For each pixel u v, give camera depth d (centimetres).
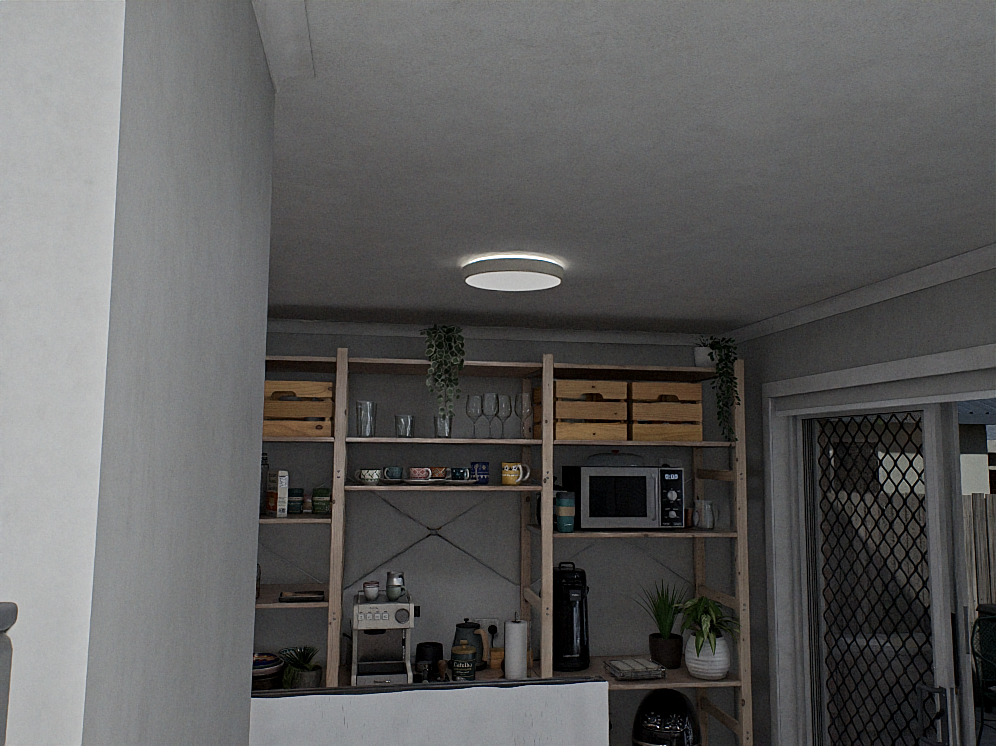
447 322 389.6
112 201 50.3
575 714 134.9
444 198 200.6
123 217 52.0
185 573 73.1
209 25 77.7
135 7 53.8
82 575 48.0
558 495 353.1
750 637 390.6
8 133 49.8
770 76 135.3
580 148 167.2
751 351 396.4
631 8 115.1
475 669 365.5
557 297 325.3
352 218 218.5
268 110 122.5
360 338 394.2
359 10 116.3
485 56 129.1
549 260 261.3
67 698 47.3
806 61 130.2
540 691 134.2
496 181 187.8
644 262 265.2
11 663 42.6
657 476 366.1
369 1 114.0
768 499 373.7
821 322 336.3
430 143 165.3
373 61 131.2
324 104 147.5
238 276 97.9
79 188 50.1
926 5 114.4
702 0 113.1
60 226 49.7
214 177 81.6
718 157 171.8
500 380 403.2
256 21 108.3
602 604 400.5
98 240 50.0
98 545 48.9
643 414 361.8
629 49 126.6
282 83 139.4
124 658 55.1
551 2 113.7
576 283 298.4
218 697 92.6
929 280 271.8
